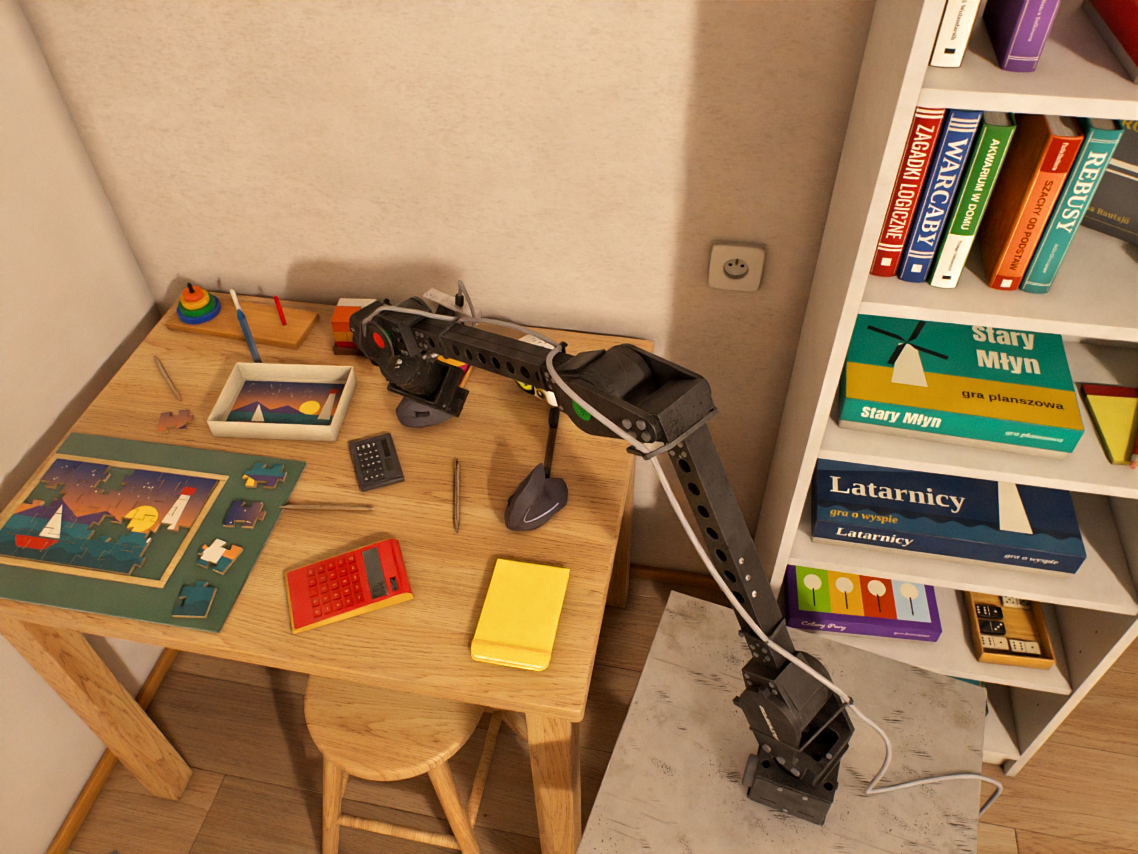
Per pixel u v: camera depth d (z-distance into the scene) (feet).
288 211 4.893
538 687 3.469
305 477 4.283
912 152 3.004
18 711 4.908
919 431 3.857
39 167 4.559
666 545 6.403
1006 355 3.975
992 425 3.724
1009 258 3.198
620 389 2.789
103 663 4.672
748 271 4.510
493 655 3.521
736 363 5.028
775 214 4.296
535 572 3.802
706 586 6.593
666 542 6.377
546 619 3.633
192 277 5.415
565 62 3.962
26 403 4.677
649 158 4.218
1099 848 5.262
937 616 4.951
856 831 3.249
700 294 4.731
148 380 4.813
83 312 5.013
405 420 4.420
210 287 5.446
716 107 3.970
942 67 2.771
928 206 3.114
